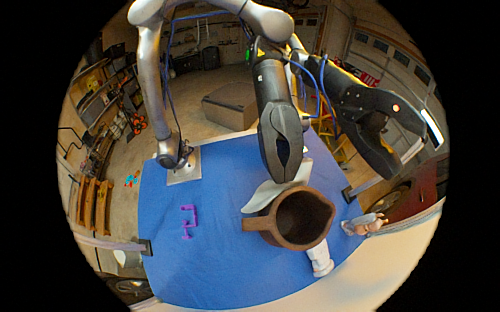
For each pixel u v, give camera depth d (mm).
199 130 1599
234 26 2842
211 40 3143
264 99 168
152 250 188
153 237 216
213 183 349
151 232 224
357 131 100
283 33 120
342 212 292
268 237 178
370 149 85
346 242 227
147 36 62
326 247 205
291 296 138
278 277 190
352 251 201
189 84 2838
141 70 97
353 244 216
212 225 274
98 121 846
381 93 55
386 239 117
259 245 249
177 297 104
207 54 3112
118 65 865
